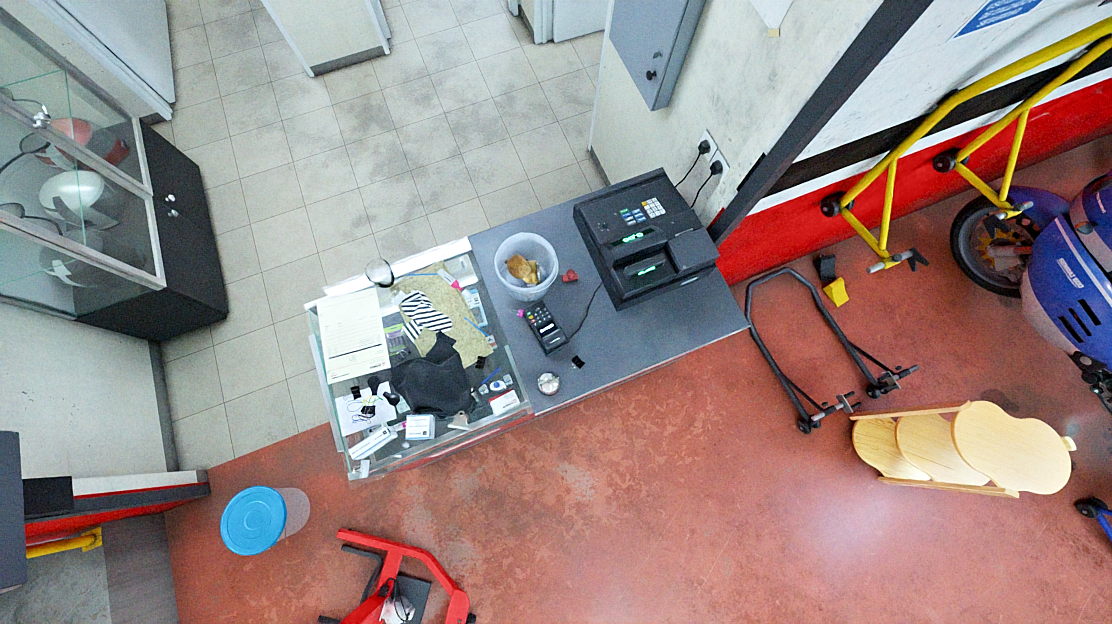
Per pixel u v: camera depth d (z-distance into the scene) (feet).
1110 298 6.456
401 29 10.637
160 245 7.214
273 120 9.862
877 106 3.620
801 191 4.931
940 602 7.252
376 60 10.364
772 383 8.261
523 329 5.327
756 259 7.423
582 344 5.279
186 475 7.285
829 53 3.107
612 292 5.217
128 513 6.612
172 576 7.277
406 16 10.755
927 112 4.193
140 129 7.814
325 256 8.932
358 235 9.070
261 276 8.799
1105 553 7.478
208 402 8.088
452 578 7.301
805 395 7.687
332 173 9.484
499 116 9.936
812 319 8.624
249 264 8.870
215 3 10.830
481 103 10.034
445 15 10.772
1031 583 7.341
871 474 7.813
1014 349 8.481
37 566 6.327
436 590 7.250
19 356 5.923
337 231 9.093
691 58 5.150
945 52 3.212
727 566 7.381
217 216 9.171
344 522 7.531
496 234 5.686
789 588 7.295
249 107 9.958
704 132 5.379
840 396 7.270
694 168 5.940
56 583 6.268
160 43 10.066
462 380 5.081
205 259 8.266
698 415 8.084
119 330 7.533
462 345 5.252
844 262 8.975
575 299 5.441
